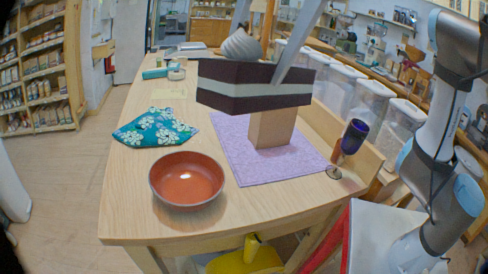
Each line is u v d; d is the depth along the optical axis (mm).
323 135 666
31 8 856
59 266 585
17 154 1091
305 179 499
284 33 2834
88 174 1358
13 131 1201
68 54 1356
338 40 3114
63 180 1190
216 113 705
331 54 2276
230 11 5975
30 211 745
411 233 271
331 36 3821
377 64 2461
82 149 1578
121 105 2419
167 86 861
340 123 590
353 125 427
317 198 449
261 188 457
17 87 1143
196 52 1217
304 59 3811
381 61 2562
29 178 983
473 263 695
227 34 5844
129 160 454
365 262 286
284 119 547
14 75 970
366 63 2643
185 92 827
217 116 689
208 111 718
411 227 348
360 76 648
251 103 170
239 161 517
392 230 347
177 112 683
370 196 544
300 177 504
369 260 288
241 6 171
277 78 170
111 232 282
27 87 1177
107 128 1952
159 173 403
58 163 1312
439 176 227
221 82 162
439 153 225
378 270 265
